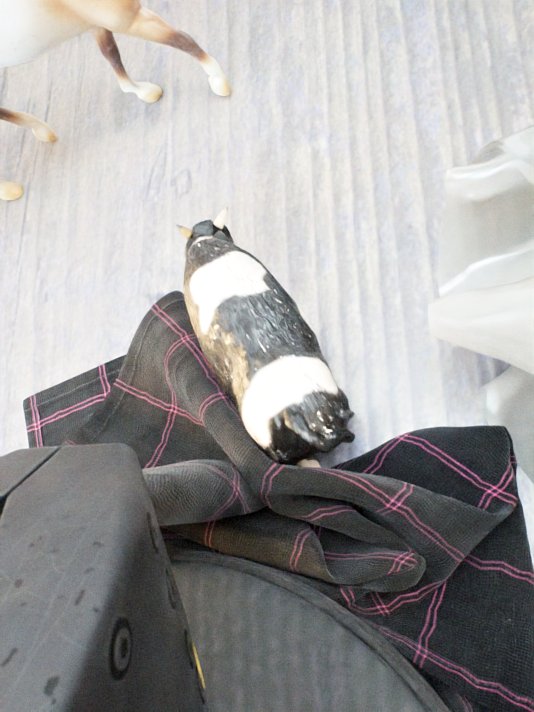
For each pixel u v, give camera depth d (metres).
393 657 0.164
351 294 0.298
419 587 0.242
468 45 0.318
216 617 0.179
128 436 0.304
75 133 0.381
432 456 0.250
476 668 0.219
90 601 0.086
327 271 0.305
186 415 0.295
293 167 0.328
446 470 0.248
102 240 0.351
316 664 0.165
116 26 0.288
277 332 0.230
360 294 0.296
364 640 0.167
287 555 0.236
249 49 0.360
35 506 0.113
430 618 0.236
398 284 0.292
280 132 0.337
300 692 0.164
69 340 0.338
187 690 0.119
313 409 0.212
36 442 0.323
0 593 0.090
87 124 0.381
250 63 0.357
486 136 0.301
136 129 0.368
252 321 0.231
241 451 0.230
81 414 0.320
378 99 0.325
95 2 0.275
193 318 0.249
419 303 0.286
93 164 0.370
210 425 0.245
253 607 0.176
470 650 0.225
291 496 0.237
